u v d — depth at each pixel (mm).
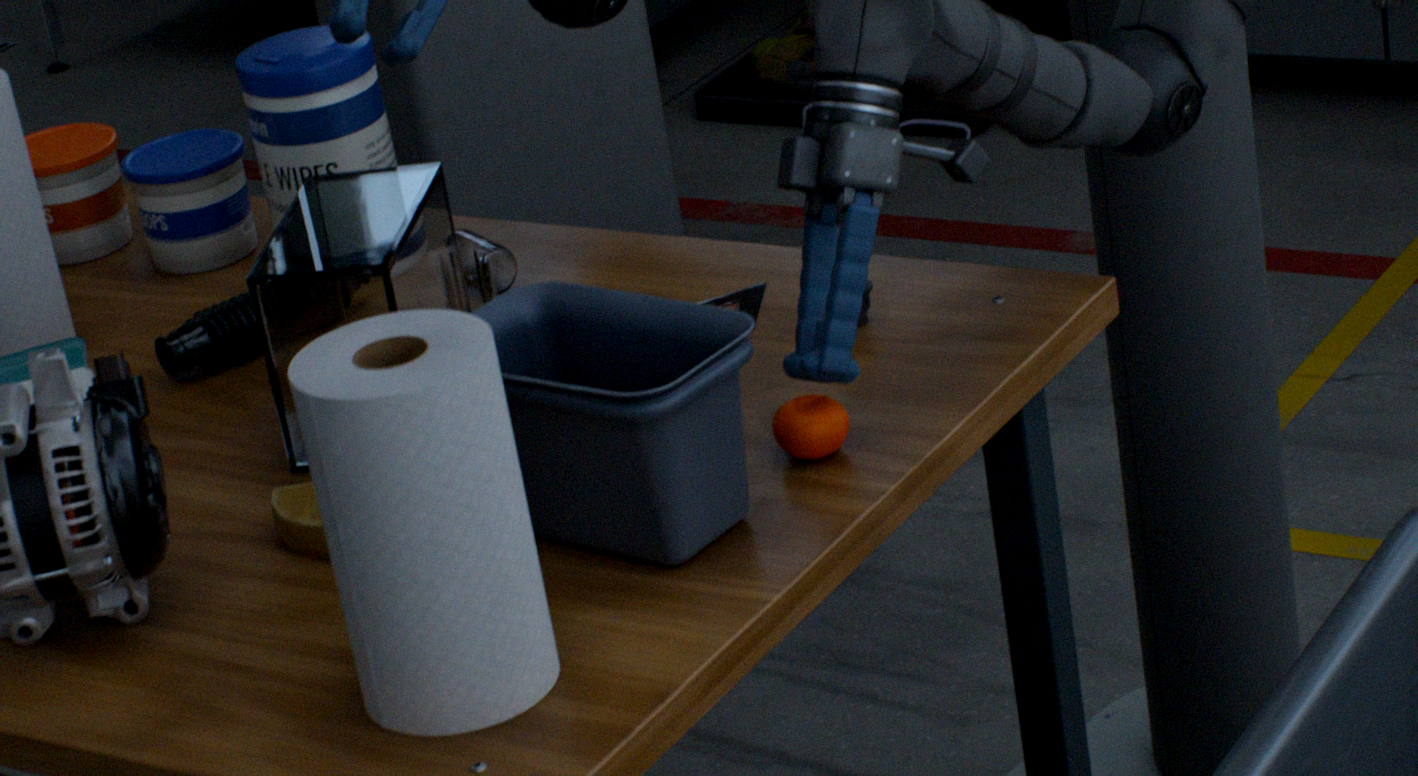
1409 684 2261
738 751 3541
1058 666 2522
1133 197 2817
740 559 2102
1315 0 4960
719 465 2109
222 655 2092
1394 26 4909
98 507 2084
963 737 3495
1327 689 2131
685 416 2064
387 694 1956
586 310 2188
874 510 2143
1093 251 4640
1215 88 2772
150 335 2611
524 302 2207
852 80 2199
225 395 2477
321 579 2169
